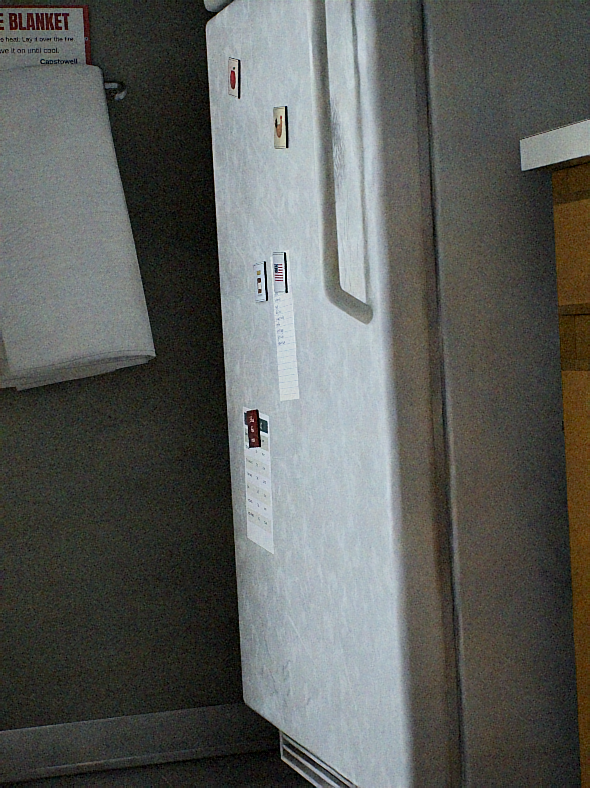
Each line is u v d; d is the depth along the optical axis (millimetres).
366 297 2020
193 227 2893
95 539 2857
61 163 2720
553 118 2030
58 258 2719
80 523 2849
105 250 2712
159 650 2892
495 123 2009
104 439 2857
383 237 1974
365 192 2000
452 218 1996
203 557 2911
